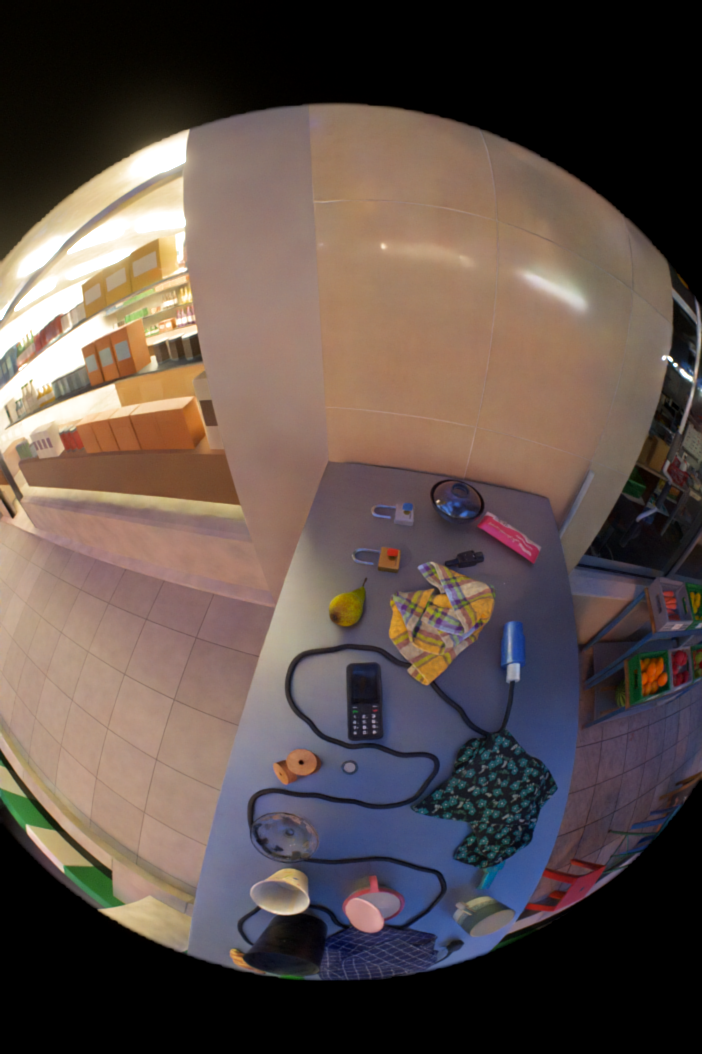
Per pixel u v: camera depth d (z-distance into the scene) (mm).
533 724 440
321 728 482
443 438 832
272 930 142
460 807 352
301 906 194
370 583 657
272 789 402
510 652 499
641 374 424
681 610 802
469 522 699
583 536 933
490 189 230
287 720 492
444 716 481
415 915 198
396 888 259
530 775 357
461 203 302
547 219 233
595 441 660
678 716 846
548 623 567
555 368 563
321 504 797
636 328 331
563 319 450
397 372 718
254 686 530
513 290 452
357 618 573
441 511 713
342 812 381
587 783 917
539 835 272
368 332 650
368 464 962
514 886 192
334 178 305
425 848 317
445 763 424
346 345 689
